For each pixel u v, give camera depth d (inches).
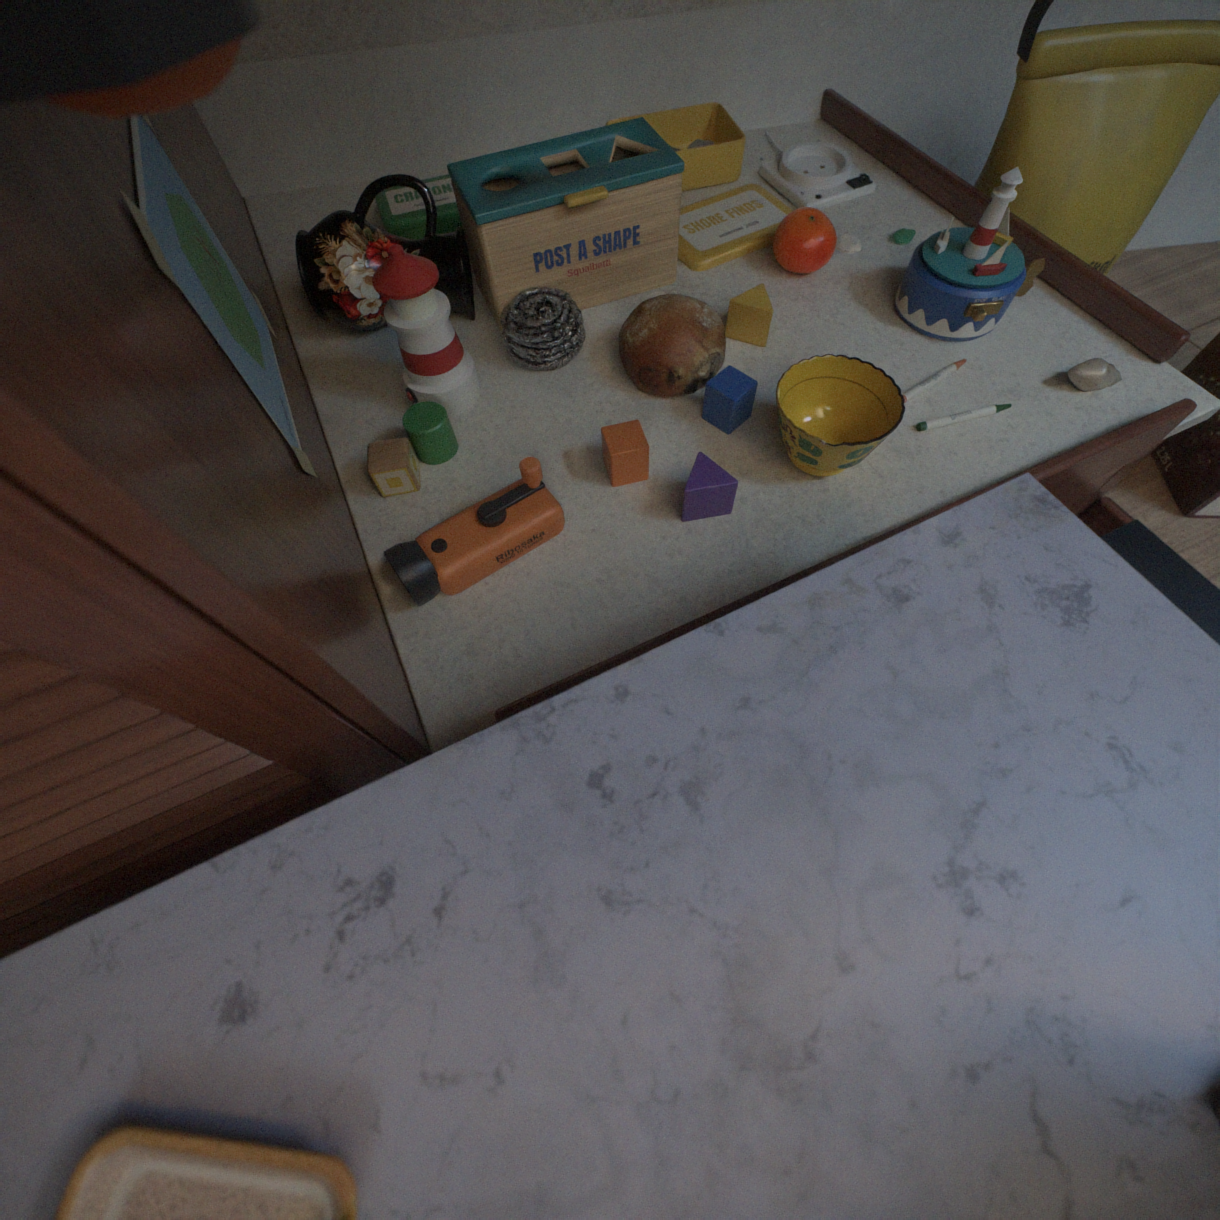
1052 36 21.98
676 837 9.72
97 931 9.31
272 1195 7.63
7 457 5.59
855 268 25.09
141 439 7.29
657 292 24.67
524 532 17.65
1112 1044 8.32
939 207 27.01
